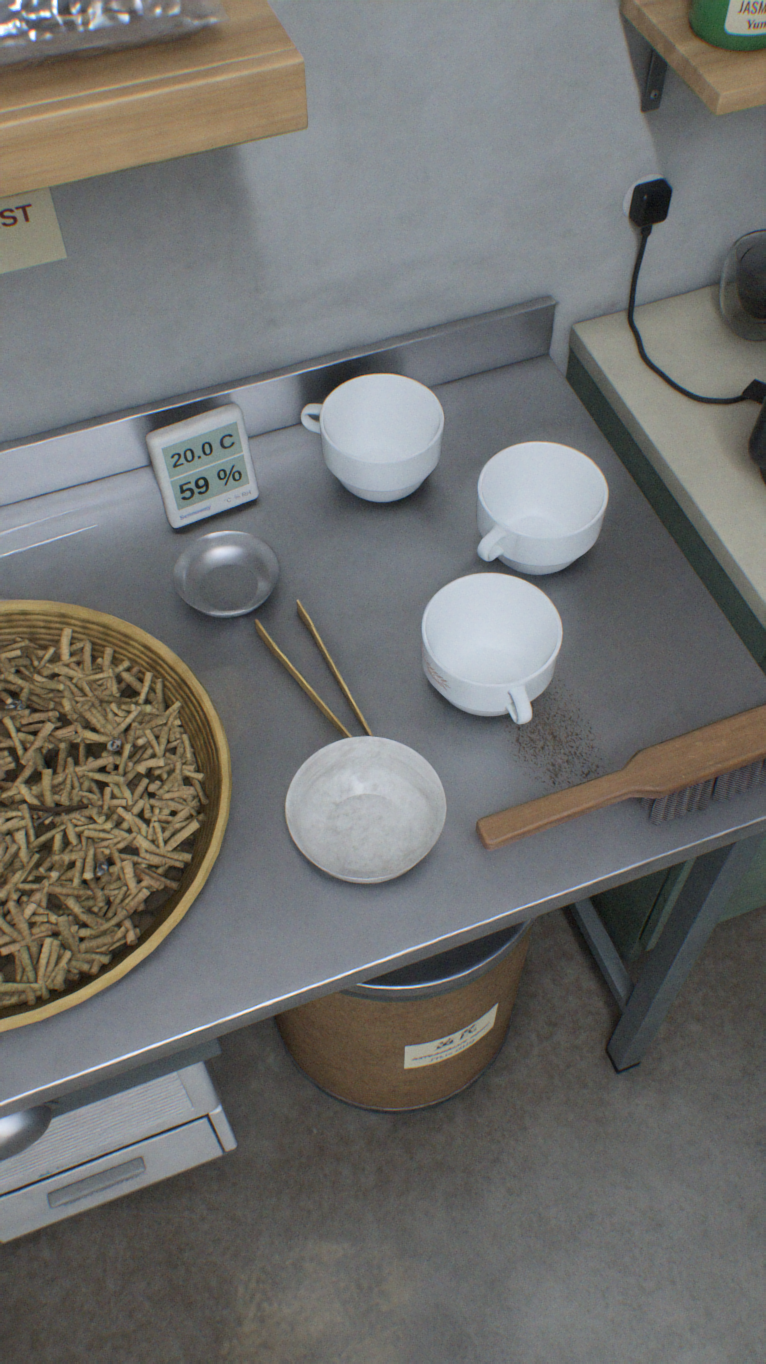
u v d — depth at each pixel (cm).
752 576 117.7
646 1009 158.0
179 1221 168.9
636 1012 162.2
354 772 106.6
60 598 119.1
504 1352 160.2
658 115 119.6
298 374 126.1
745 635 122.3
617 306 138.2
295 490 126.5
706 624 117.1
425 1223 168.6
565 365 142.6
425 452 118.7
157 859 102.5
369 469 118.4
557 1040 182.2
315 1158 173.3
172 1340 161.1
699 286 140.5
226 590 119.2
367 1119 176.1
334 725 110.7
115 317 114.8
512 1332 161.4
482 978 140.7
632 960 188.0
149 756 107.9
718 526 121.1
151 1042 95.6
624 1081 178.9
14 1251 167.0
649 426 128.5
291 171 109.5
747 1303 163.2
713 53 101.7
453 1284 164.5
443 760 109.2
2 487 123.5
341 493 126.3
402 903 101.8
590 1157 173.2
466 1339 161.0
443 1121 176.0
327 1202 170.1
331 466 121.5
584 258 130.6
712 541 122.1
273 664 114.8
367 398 125.5
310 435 130.8
